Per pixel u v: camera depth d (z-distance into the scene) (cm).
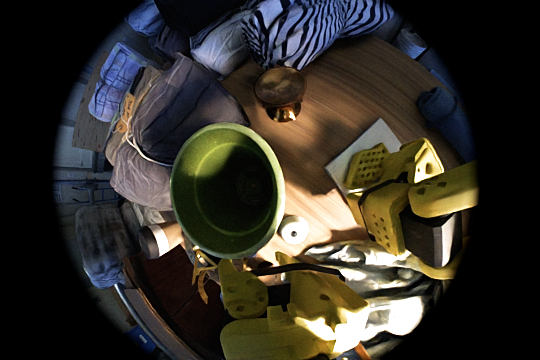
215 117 14.2
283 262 9.1
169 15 8.2
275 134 18.4
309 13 6.9
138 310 20.1
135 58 15.3
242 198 19.0
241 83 20.4
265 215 10.9
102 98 14.9
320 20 7.6
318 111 16.7
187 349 11.1
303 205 17.2
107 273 24.4
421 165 6.1
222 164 14.7
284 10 7.2
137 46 71.3
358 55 14.0
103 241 27.8
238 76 20.6
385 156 11.5
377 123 13.0
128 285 21.1
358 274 10.9
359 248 12.1
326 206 16.3
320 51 11.7
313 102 16.8
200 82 10.7
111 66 11.9
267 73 13.0
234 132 8.5
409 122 12.0
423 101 9.3
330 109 16.1
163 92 9.4
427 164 6.2
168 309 19.0
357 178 12.6
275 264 18.0
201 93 11.3
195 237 9.2
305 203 17.1
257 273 5.5
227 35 14.2
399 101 12.4
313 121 16.9
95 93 12.9
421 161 6.2
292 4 6.7
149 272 24.6
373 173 12.2
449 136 7.6
